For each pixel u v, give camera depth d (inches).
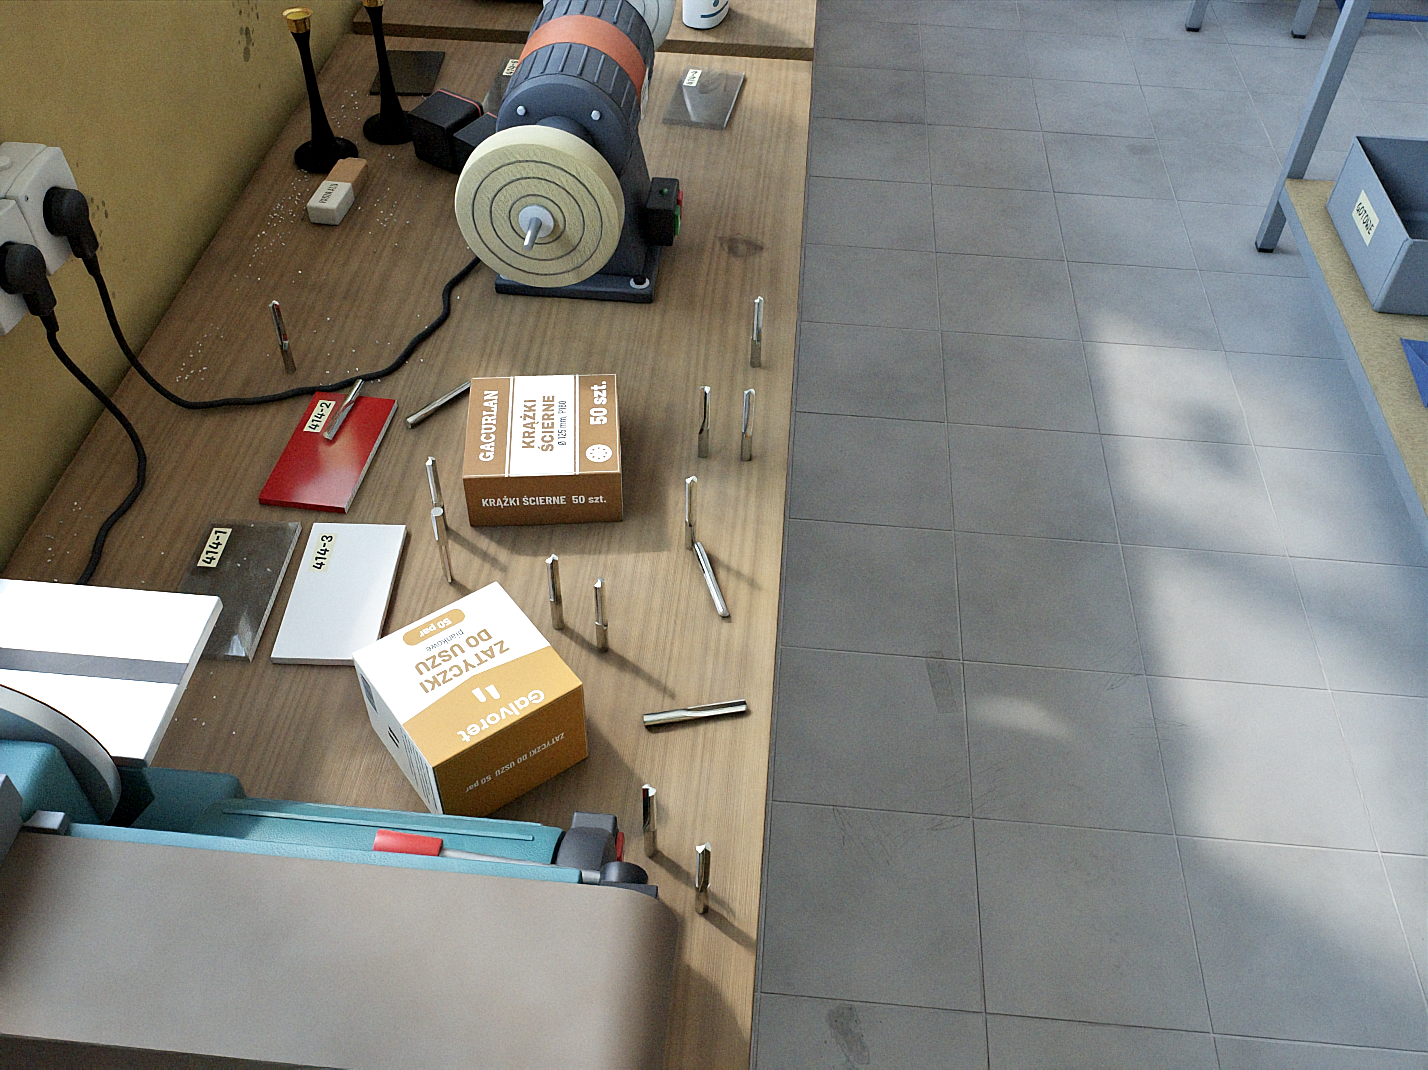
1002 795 77.88
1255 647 86.38
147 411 48.32
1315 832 76.49
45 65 44.14
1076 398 104.23
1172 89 141.94
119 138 49.42
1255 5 157.93
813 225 121.21
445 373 50.24
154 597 31.42
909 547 92.19
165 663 30.00
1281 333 110.98
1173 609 88.60
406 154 61.73
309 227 57.18
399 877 24.80
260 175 60.15
